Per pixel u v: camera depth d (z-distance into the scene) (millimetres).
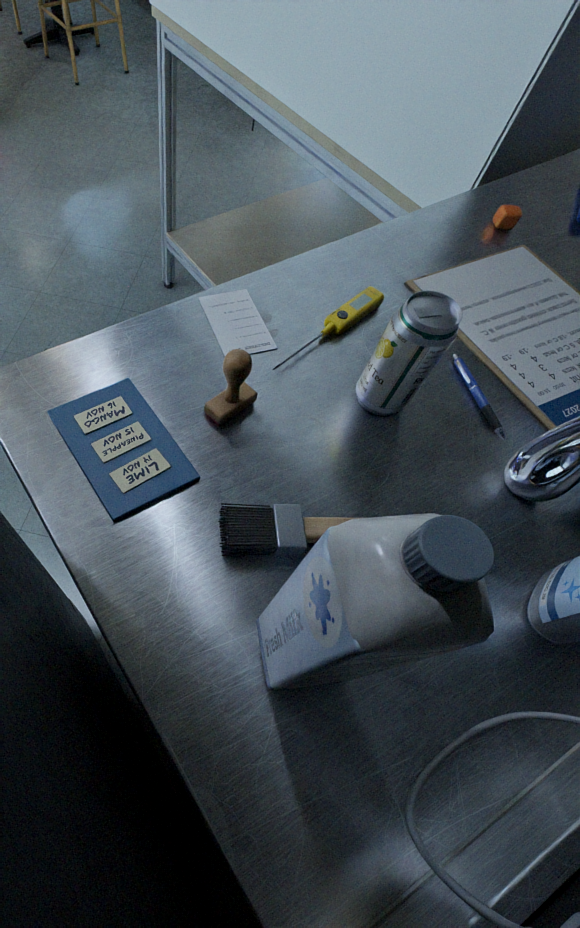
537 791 333
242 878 312
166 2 1123
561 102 689
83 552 409
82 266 1943
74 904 166
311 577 231
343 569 193
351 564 190
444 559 160
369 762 345
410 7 703
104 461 441
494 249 614
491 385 510
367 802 333
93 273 1926
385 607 175
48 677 339
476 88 681
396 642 178
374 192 912
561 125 734
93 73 2660
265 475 450
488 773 344
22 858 146
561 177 694
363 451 466
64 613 739
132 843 314
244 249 1654
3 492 1468
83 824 228
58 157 2283
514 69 635
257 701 360
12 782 170
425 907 290
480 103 686
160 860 384
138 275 1931
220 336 525
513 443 477
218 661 372
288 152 2373
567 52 613
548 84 643
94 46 2804
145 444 453
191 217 2112
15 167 2233
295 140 1016
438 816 331
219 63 1080
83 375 496
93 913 179
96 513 426
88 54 2757
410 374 421
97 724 448
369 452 466
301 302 557
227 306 547
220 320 536
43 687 305
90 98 2538
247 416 480
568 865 270
